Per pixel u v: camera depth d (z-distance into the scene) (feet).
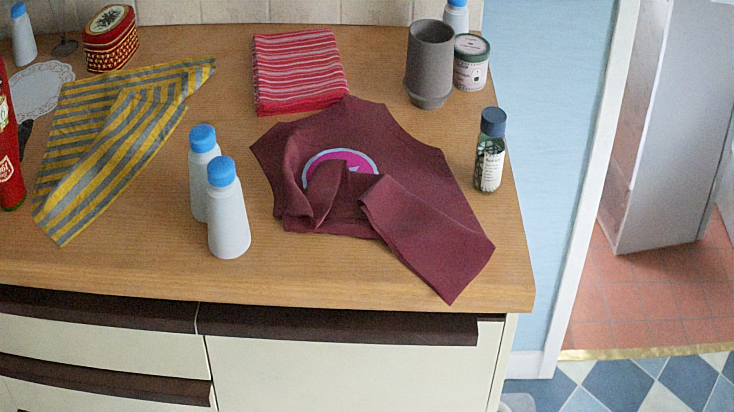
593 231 7.620
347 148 3.427
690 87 6.135
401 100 3.747
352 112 3.641
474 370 3.195
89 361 3.288
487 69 4.004
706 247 7.437
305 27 4.320
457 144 3.479
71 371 3.300
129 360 3.258
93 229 3.004
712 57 5.966
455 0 3.853
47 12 4.279
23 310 2.980
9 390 3.526
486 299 2.814
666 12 5.713
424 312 3.014
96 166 3.253
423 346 3.107
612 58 4.353
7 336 3.239
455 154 3.421
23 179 3.253
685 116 6.333
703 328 6.563
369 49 4.131
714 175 6.890
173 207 3.117
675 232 7.274
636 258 7.315
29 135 3.463
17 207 3.082
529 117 4.703
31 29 4.069
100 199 3.143
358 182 3.200
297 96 3.671
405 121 3.610
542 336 5.943
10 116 2.852
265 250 2.936
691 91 6.165
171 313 2.978
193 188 2.976
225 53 4.092
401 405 3.356
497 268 2.880
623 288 6.999
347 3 4.258
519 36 4.362
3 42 4.354
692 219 7.214
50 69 4.023
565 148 4.833
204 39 4.219
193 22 4.348
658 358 6.323
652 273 7.150
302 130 3.476
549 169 4.942
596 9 4.211
